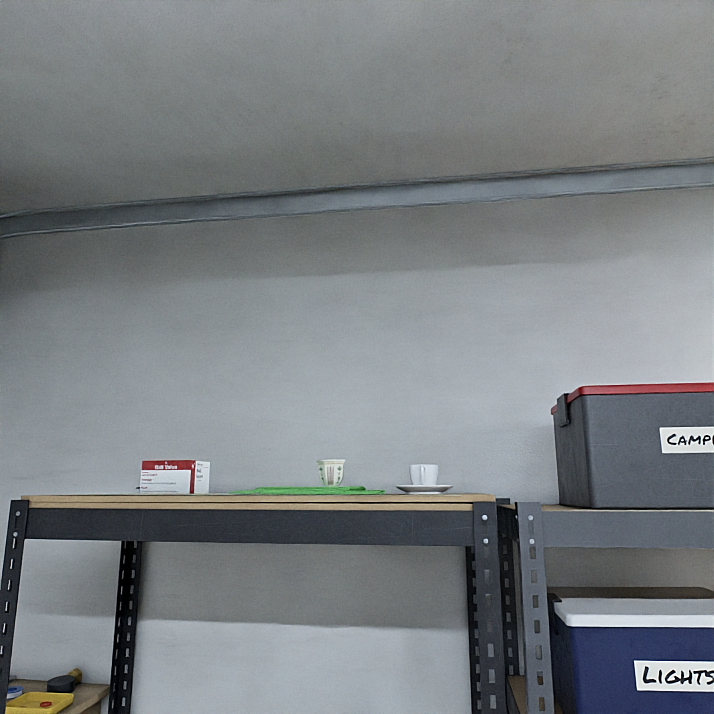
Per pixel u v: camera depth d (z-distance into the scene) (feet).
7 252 5.940
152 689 4.774
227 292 5.465
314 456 5.000
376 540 3.272
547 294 5.006
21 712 4.114
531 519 3.157
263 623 4.759
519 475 4.714
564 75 3.972
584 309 4.930
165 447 5.220
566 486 4.026
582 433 3.524
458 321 5.071
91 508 3.566
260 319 5.354
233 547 4.932
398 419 4.962
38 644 4.998
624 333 4.836
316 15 3.470
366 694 4.525
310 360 5.195
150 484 4.045
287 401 5.144
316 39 3.657
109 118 4.435
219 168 5.135
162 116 4.414
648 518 3.087
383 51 3.759
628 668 3.160
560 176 4.152
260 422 5.138
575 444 3.717
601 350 4.834
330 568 4.775
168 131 4.600
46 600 5.074
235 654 4.737
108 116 4.411
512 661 4.356
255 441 5.107
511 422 4.816
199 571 4.930
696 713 3.066
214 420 5.206
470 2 3.375
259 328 5.336
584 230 5.081
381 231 5.367
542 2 3.372
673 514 3.073
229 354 5.324
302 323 5.284
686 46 3.700
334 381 5.120
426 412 4.939
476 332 5.026
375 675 4.546
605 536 3.099
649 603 3.523
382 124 4.516
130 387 5.400
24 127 4.538
